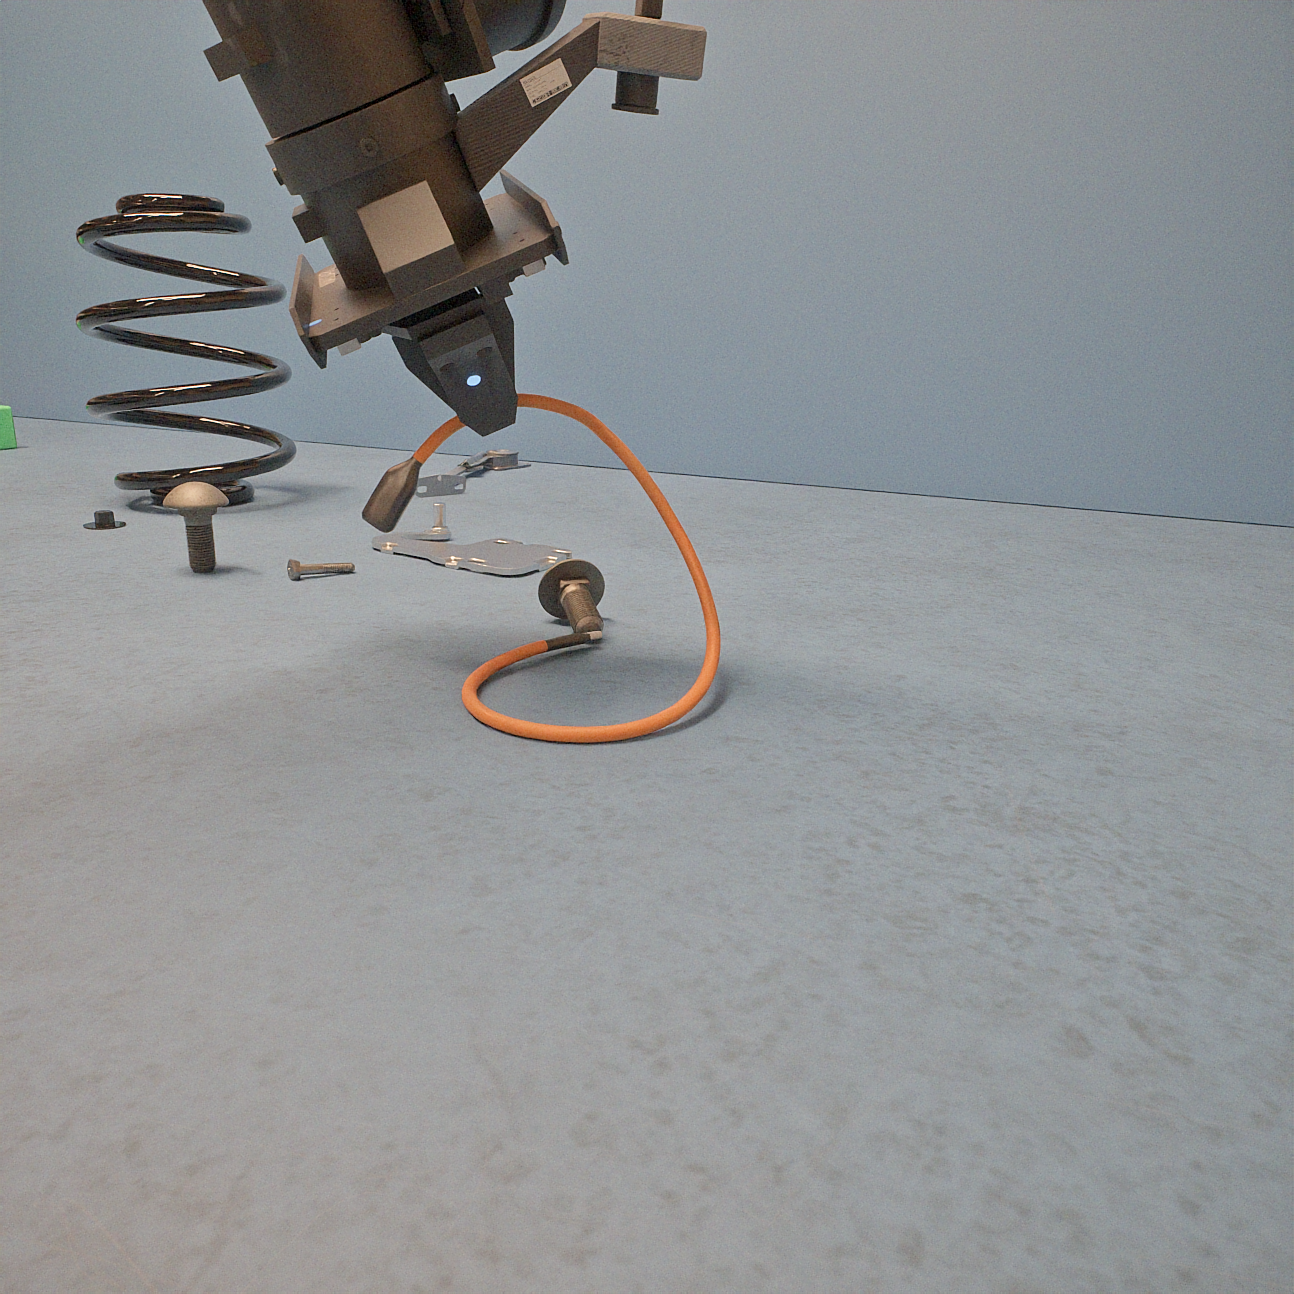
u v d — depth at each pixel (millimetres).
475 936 228
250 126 1017
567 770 313
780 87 825
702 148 860
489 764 316
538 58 342
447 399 386
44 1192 158
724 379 907
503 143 341
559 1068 188
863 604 516
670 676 401
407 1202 159
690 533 679
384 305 317
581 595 450
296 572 522
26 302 1192
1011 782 315
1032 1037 201
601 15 328
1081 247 776
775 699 379
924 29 776
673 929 233
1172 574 605
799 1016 205
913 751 336
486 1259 150
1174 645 463
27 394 1231
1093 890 255
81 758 311
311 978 211
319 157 316
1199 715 377
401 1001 205
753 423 908
